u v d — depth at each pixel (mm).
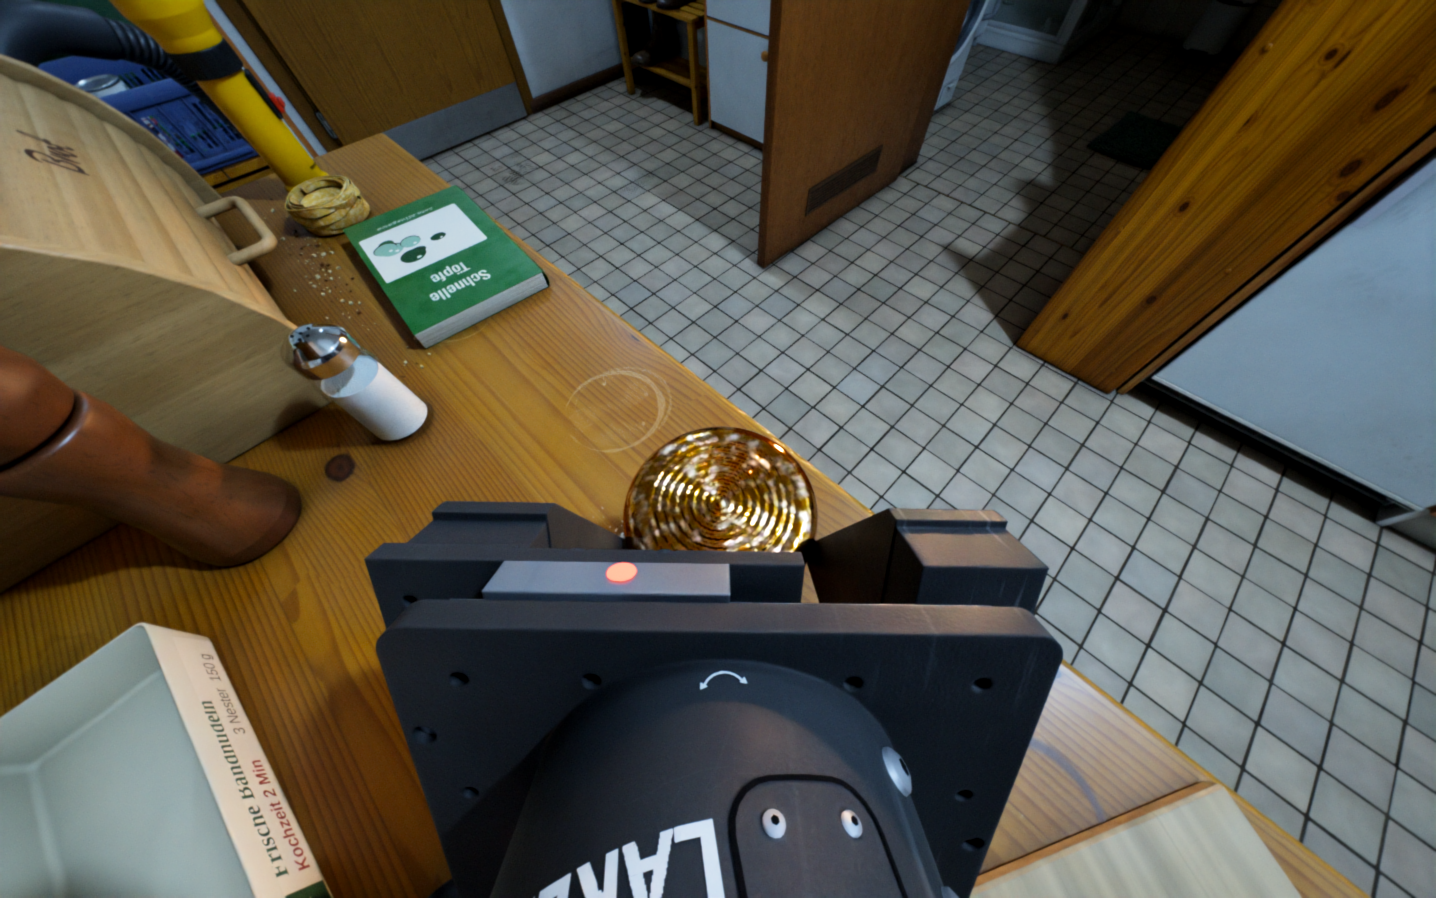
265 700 227
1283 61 784
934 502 1190
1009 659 67
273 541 265
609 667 67
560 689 68
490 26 2033
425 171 488
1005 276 1647
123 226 265
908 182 1976
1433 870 804
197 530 237
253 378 282
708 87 2113
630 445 301
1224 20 2410
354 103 1869
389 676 67
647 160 2118
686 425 309
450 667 66
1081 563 1100
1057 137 2149
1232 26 2421
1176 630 1017
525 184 2033
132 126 395
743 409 1360
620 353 344
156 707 226
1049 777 205
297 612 249
